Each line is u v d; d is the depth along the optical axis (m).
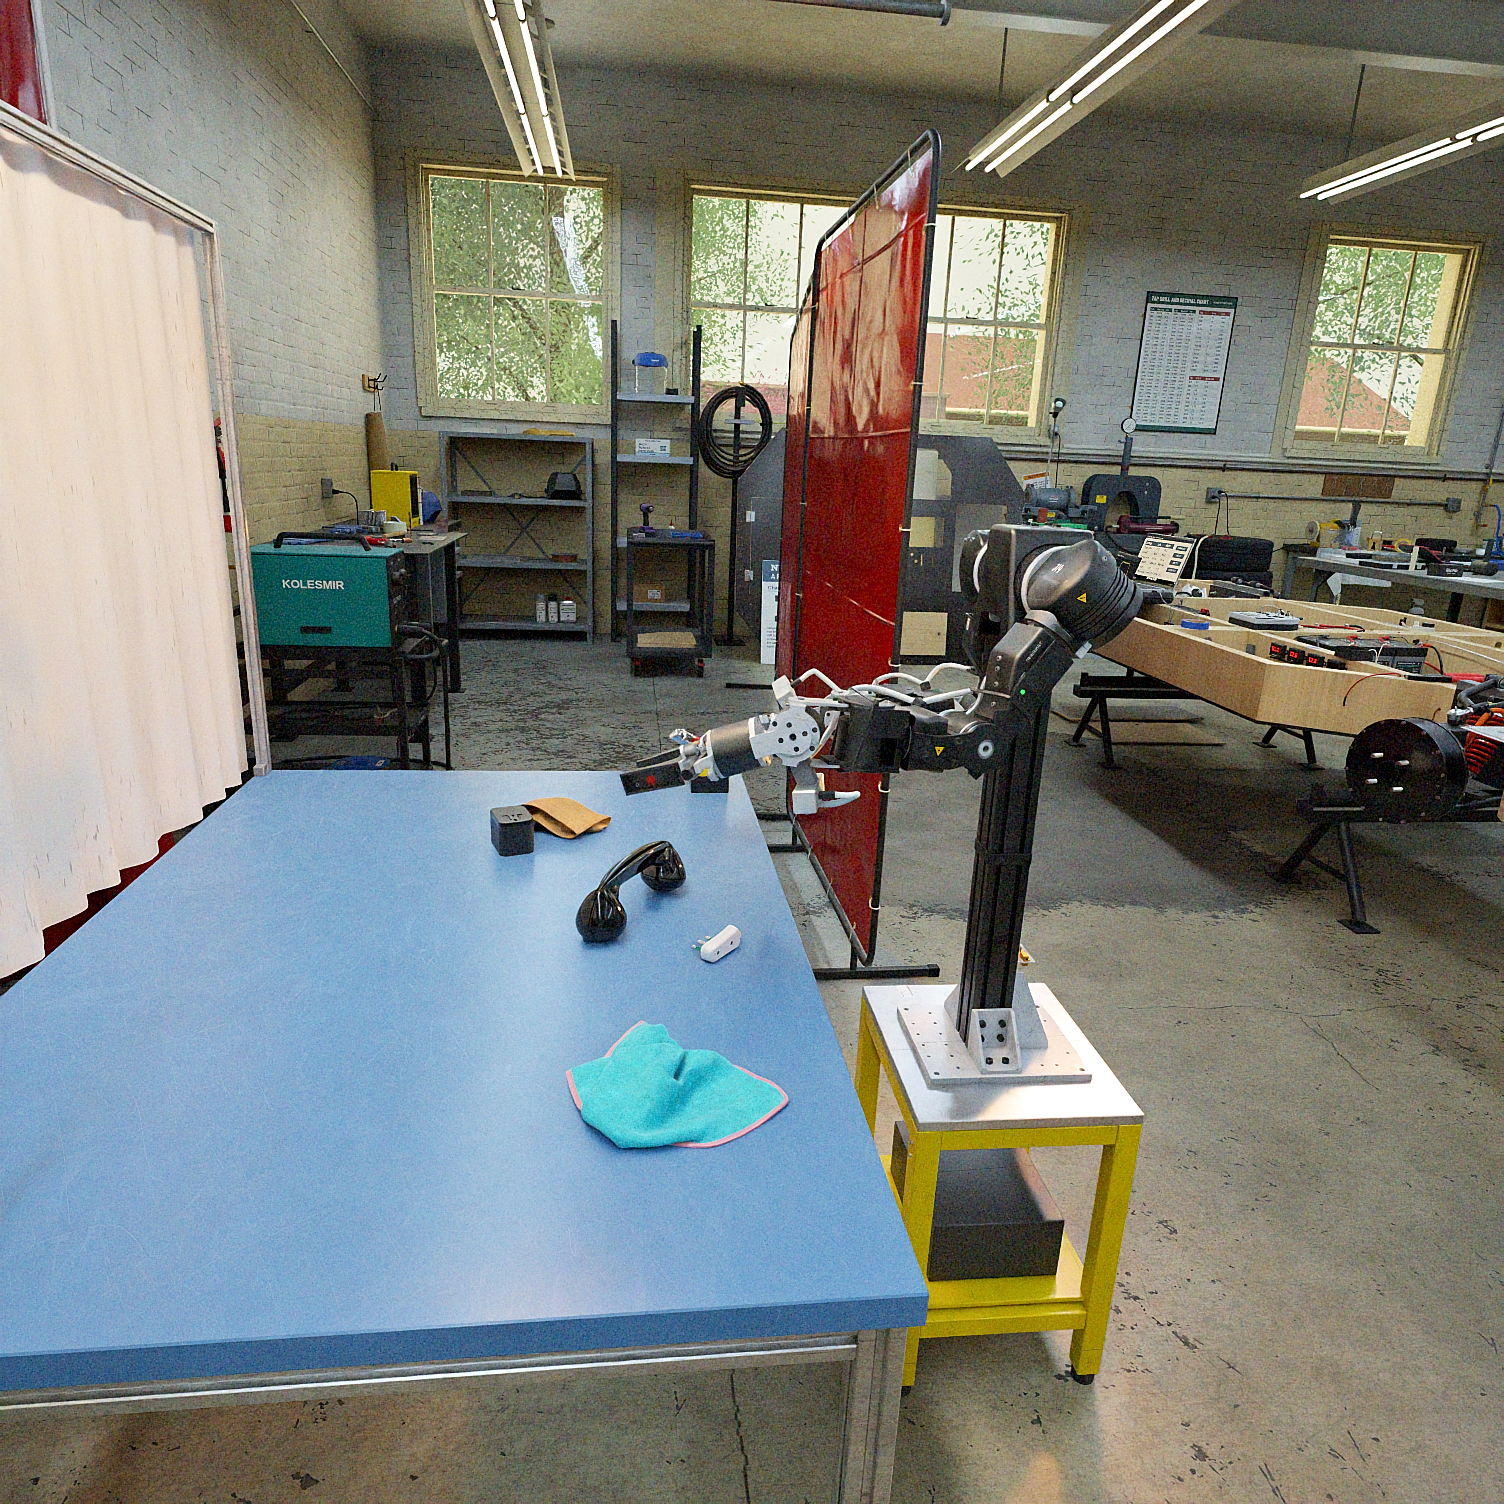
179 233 1.558
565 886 1.411
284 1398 0.711
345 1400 1.446
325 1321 0.698
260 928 1.252
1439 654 3.735
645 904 1.366
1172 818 4.069
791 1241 0.787
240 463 1.693
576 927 1.251
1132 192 7.251
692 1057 0.987
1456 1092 2.303
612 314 7.051
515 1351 0.712
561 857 1.511
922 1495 1.348
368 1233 0.777
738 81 6.737
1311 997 2.700
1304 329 7.665
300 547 3.501
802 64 6.401
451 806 1.704
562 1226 0.792
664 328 7.122
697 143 6.826
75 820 1.292
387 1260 0.752
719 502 7.522
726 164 6.884
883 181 2.376
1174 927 3.084
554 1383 1.487
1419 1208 1.927
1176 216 7.335
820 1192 0.842
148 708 1.475
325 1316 0.702
